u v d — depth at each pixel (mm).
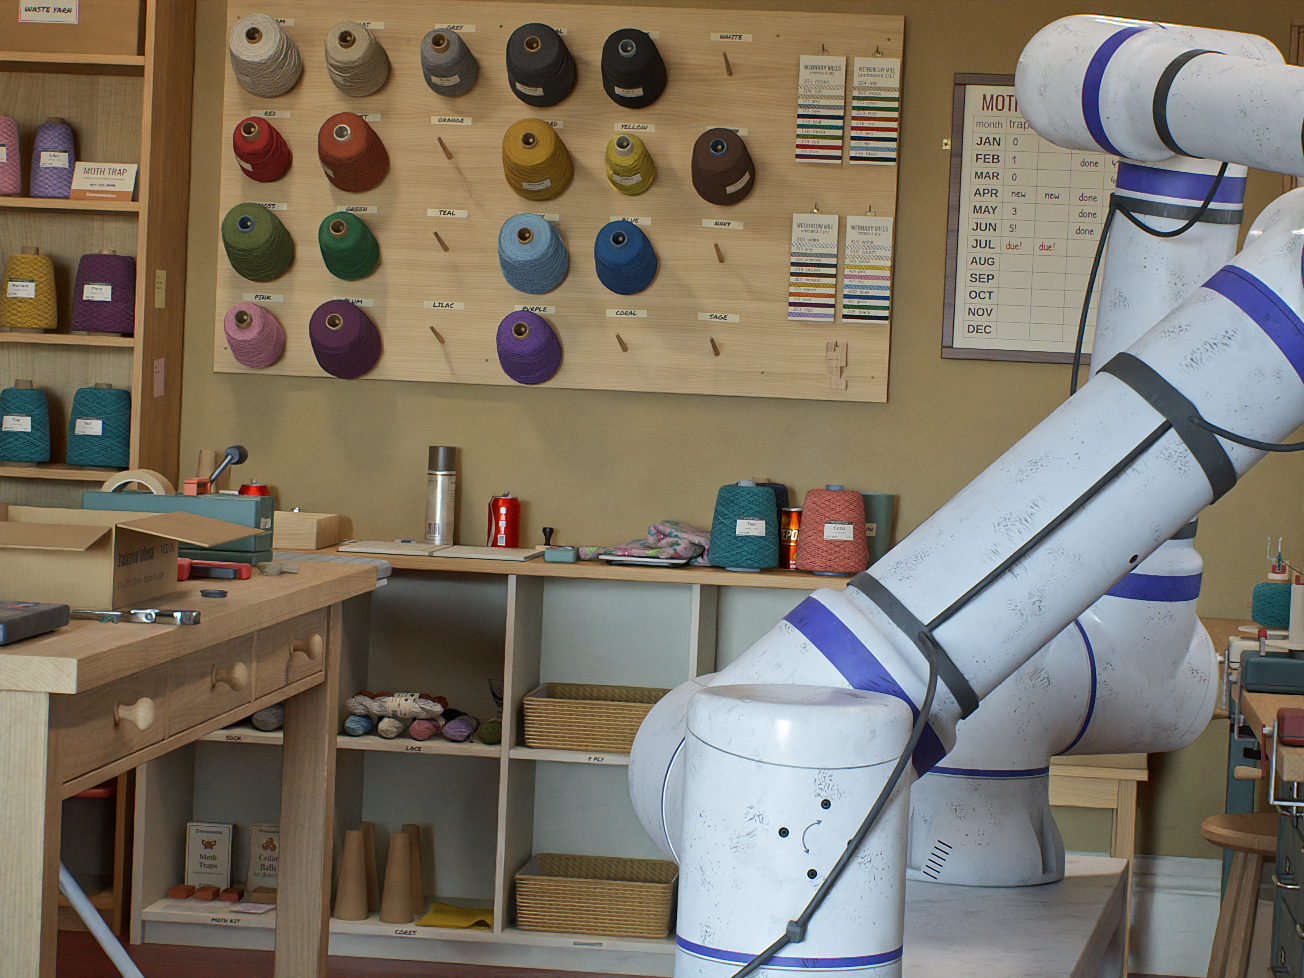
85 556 3770
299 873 4635
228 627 3838
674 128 6715
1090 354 6651
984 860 3259
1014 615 2426
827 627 2418
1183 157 3287
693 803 2258
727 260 6713
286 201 6811
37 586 3777
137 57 6535
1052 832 3316
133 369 6555
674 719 2436
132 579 3855
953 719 2442
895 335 6712
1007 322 6675
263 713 6525
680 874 2282
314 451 6856
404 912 6498
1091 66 3158
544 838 6804
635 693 6728
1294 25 6575
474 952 6465
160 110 6595
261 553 4561
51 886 3313
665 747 2405
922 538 2455
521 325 6607
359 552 6434
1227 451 2452
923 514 6720
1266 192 6619
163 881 6672
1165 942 6679
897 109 6641
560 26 6734
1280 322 2448
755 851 2219
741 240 6708
